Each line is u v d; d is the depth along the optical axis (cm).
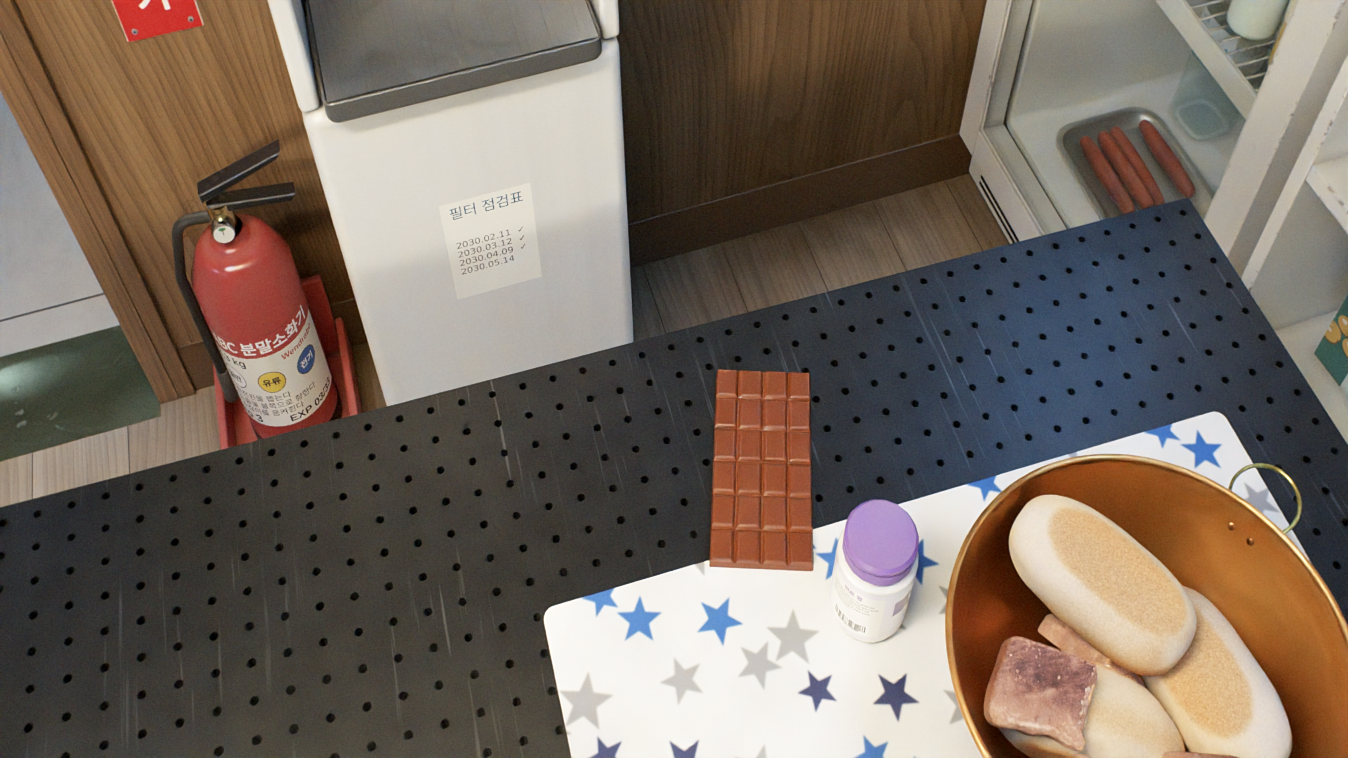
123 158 155.4
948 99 197.6
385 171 121.4
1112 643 75.2
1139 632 74.3
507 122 122.1
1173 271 103.2
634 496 91.5
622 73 172.2
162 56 147.5
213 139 157.8
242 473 92.7
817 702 82.3
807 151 195.3
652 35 169.3
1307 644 76.6
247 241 155.4
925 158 205.4
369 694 83.1
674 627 85.3
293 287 161.4
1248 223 136.6
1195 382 97.0
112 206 159.9
